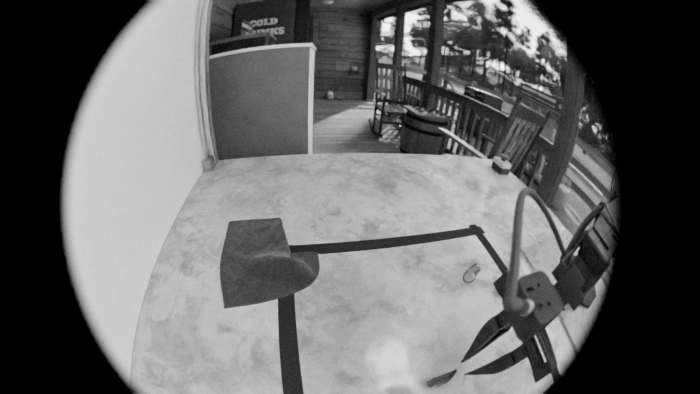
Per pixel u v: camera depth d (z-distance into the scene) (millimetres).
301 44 680
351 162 768
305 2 1532
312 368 260
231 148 903
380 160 796
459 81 4799
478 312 329
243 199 570
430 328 315
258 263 388
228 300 333
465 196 643
